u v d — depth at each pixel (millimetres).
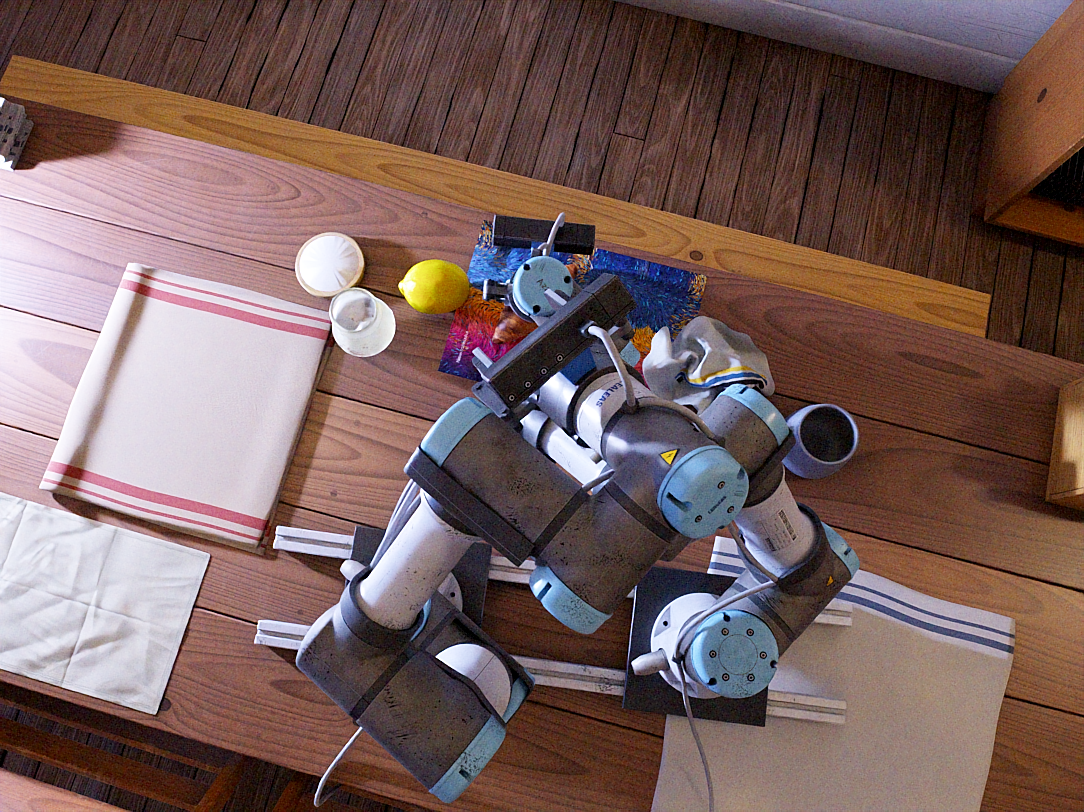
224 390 1186
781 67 2174
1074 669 1121
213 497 1153
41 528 1147
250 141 1618
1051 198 1992
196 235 1244
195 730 1093
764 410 777
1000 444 1187
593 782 1085
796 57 2181
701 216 2080
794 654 1121
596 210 1594
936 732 1101
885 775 1089
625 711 1104
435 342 1211
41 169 1265
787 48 2186
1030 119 1875
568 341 629
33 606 1124
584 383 651
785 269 1572
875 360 1212
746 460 773
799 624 914
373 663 667
